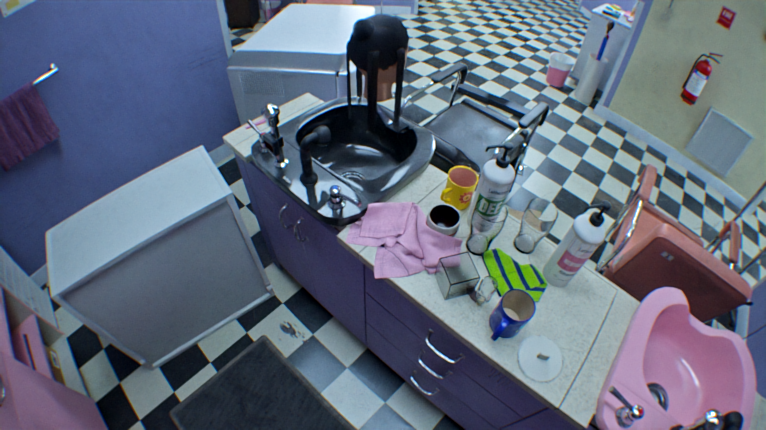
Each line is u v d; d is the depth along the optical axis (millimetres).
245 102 1696
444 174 1137
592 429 682
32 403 736
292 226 1243
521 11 5142
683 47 2177
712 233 2188
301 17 1767
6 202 1249
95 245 994
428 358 1082
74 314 947
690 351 854
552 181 2428
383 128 1358
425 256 892
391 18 935
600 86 3273
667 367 864
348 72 1036
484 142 1962
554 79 3345
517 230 1001
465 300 851
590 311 835
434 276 892
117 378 1366
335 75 1535
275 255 1742
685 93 2269
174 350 1486
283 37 1573
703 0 1831
